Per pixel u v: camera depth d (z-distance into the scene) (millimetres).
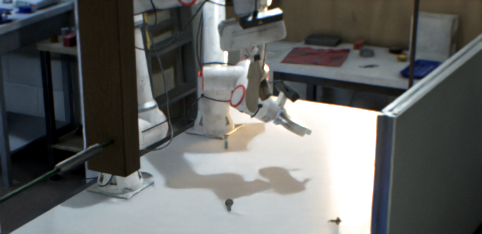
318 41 5173
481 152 3032
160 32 5531
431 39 4996
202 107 3913
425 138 2537
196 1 3015
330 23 5230
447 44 4966
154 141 3520
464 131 2828
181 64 5624
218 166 3649
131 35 1378
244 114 4149
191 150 3798
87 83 1408
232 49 3087
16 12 5775
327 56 4985
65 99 6209
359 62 4902
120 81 1379
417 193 2570
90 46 1383
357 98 5330
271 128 3993
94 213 3308
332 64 4876
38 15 5752
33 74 6364
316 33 5289
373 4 5079
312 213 3271
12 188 5871
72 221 3257
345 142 3837
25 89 6441
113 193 3429
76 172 6069
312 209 3299
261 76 3124
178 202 3372
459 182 2888
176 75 5759
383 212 2425
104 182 3437
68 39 5555
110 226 3217
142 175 3589
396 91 4697
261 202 3358
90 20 1367
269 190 3445
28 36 5761
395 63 4874
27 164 6201
